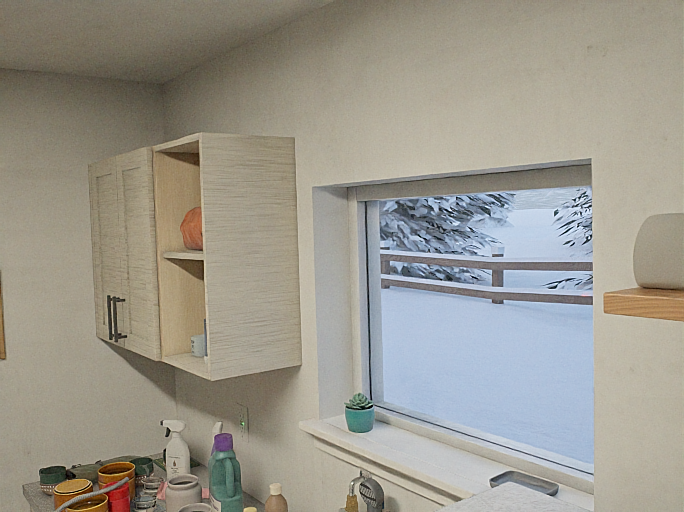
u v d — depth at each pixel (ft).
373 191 6.222
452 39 4.768
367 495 5.419
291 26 6.436
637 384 3.778
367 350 6.569
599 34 3.844
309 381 6.530
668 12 3.514
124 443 8.883
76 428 8.507
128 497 6.985
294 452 6.832
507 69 4.392
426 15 4.963
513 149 4.390
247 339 6.242
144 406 9.035
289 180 6.471
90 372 8.596
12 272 8.016
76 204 8.441
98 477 7.478
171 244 6.944
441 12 4.839
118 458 8.469
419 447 5.572
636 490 3.815
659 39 3.562
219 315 6.065
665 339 3.631
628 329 3.805
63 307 8.378
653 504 3.735
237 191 6.141
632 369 3.798
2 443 7.992
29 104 8.079
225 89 7.603
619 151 3.788
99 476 7.450
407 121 5.196
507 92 4.403
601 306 3.936
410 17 5.102
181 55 7.604
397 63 5.250
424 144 5.059
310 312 6.447
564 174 4.561
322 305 6.415
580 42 3.946
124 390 8.867
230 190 6.099
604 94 3.842
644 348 3.732
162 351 6.952
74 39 6.799
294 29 6.397
